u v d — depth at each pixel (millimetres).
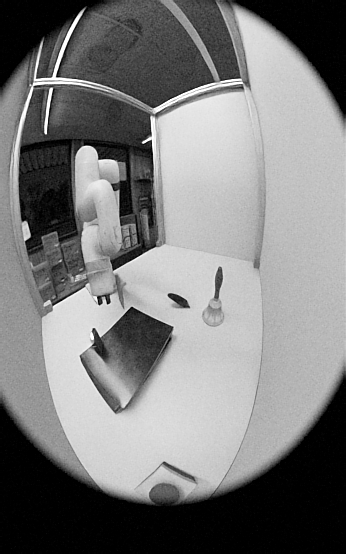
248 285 460
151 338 283
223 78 742
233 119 467
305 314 77
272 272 296
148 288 541
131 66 625
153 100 1319
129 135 2329
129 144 2806
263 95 169
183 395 174
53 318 330
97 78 624
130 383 177
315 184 65
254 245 605
